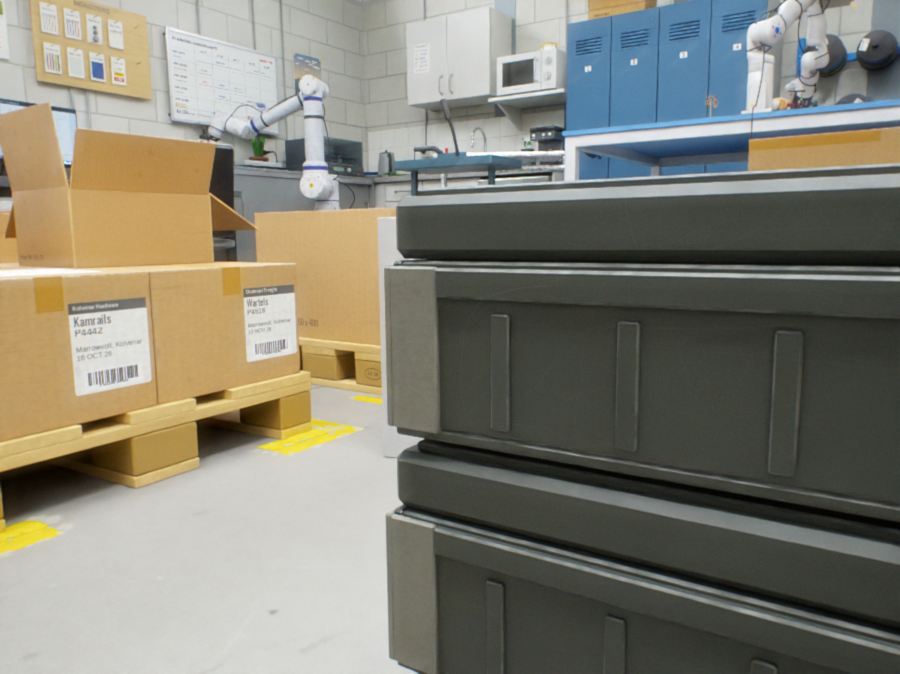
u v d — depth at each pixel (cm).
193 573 100.2
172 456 140.4
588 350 39.0
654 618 38.5
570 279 38.6
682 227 35.5
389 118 610.4
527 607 42.9
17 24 388.1
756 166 155.9
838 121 258.5
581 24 453.5
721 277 34.4
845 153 145.4
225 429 175.0
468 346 43.2
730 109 410.9
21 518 120.7
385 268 45.4
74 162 146.6
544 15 521.4
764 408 34.5
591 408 39.4
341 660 79.3
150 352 136.5
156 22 455.2
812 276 32.3
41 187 154.3
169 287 139.2
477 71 520.2
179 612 89.9
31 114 148.7
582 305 38.9
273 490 132.6
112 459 137.1
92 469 141.4
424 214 43.7
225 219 187.3
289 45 547.6
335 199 475.1
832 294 31.9
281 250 230.2
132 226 159.5
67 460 146.0
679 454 37.0
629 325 37.3
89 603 92.4
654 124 293.6
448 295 42.9
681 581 37.6
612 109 449.1
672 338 36.5
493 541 43.5
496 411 42.4
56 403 121.8
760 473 35.0
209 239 175.5
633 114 442.1
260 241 235.4
